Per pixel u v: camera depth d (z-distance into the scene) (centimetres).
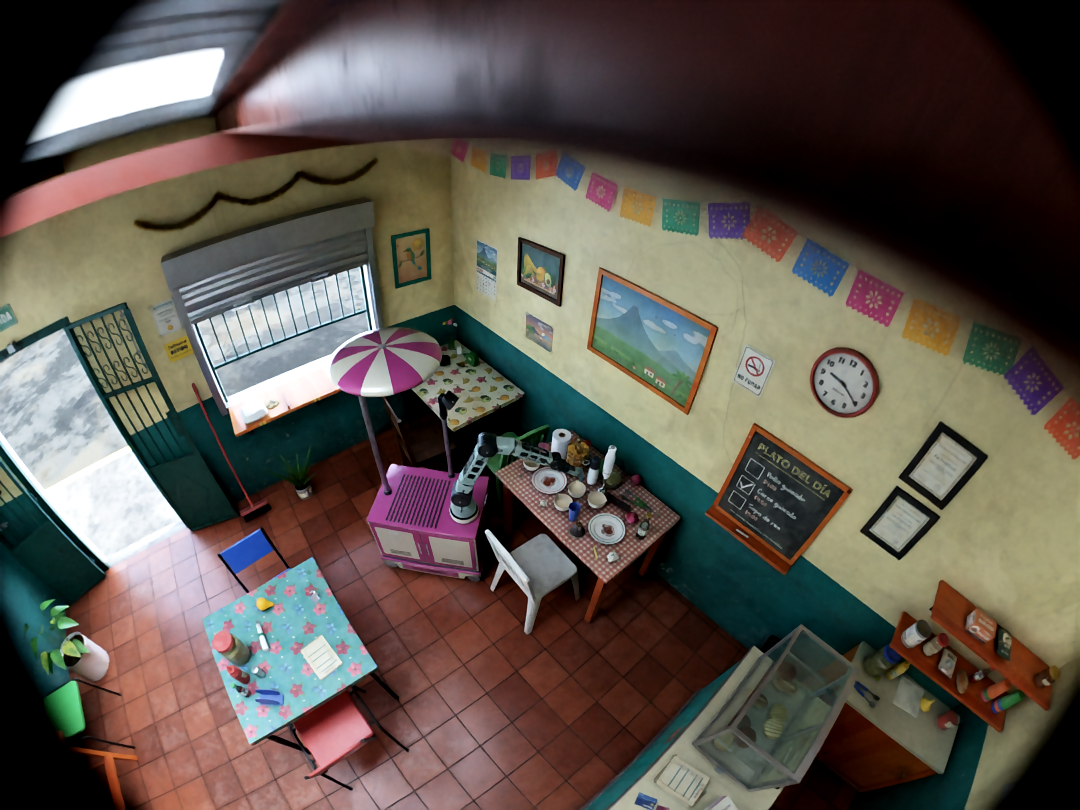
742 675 174.4
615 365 263.4
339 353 202.9
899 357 137.4
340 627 192.6
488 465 334.8
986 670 129.5
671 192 7.0
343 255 283.6
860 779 173.0
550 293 283.4
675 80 9.8
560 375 312.1
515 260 297.5
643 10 9.2
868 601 181.7
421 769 195.6
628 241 219.0
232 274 232.1
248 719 144.2
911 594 160.1
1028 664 104.0
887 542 164.8
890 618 172.8
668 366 233.6
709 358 211.4
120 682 178.3
